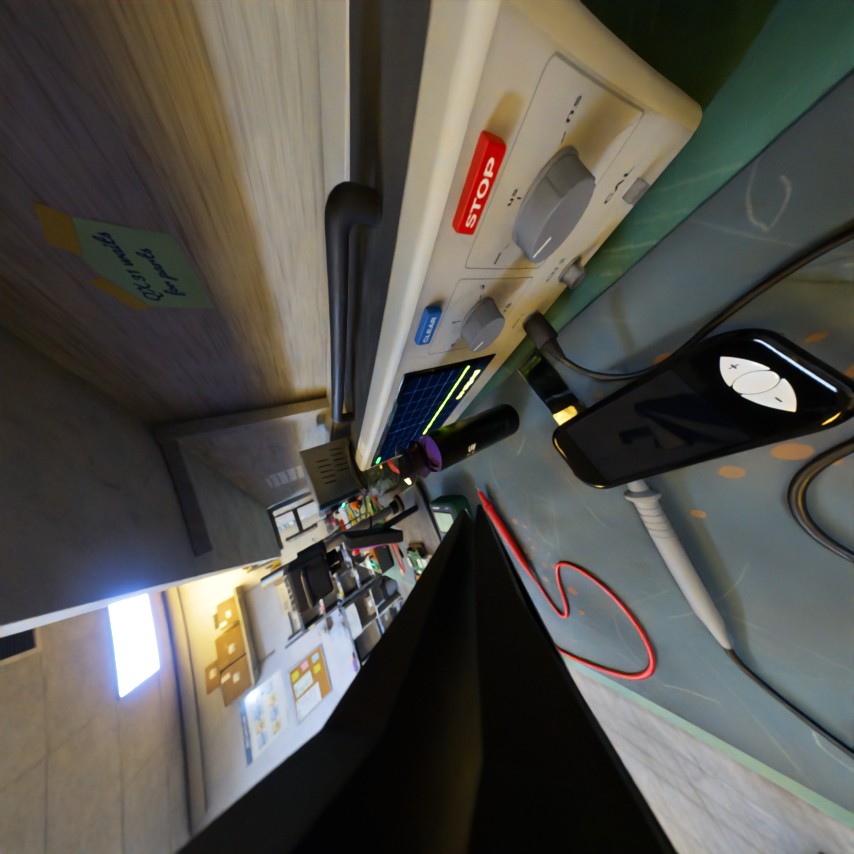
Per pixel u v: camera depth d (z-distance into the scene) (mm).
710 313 150
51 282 284
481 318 142
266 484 1059
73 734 2215
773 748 198
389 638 57
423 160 89
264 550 979
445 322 142
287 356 466
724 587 182
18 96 209
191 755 3210
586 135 104
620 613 242
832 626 159
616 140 114
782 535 158
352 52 129
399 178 105
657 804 1242
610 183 130
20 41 197
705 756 1009
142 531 343
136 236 272
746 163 137
